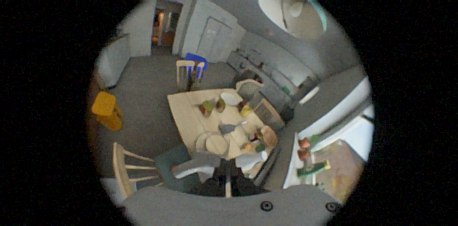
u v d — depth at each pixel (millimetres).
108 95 379
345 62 413
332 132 459
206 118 592
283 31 1272
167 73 1707
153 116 1000
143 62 1489
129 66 1139
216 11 1499
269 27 1528
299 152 571
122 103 745
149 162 656
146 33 1137
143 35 1116
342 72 585
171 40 2661
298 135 817
